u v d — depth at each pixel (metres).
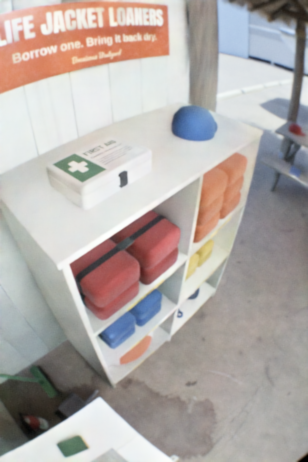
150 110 1.267
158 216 1.027
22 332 1.442
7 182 0.852
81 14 0.728
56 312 1.312
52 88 0.865
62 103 0.930
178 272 1.245
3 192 0.810
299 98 2.837
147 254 0.907
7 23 0.586
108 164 0.734
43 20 0.659
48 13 0.651
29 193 0.792
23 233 0.804
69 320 1.060
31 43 0.691
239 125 1.116
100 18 0.785
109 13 0.791
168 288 1.399
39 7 0.614
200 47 1.136
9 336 1.375
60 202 0.747
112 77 1.010
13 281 1.211
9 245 1.097
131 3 0.812
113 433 0.671
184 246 1.109
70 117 0.991
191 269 1.483
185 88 1.350
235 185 1.169
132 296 0.957
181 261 1.110
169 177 0.805
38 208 0.734
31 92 0.818
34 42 0.695
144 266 0.946
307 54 3.766
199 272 1.576
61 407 1.450
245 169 1.174
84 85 0.947
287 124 2.883
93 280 0.832
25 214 0.719
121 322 1.198
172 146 0.954
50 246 0.626
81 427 0.688
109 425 0.694
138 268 0.884
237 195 1.265
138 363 1.585
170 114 1.210
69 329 1.293
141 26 0.920
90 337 0.891
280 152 3.598
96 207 0.720
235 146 0.952
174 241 0.975
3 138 0.841
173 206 1.035
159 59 1.113
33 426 1.131
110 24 0.829
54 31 0.714
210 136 0.981
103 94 1.031
